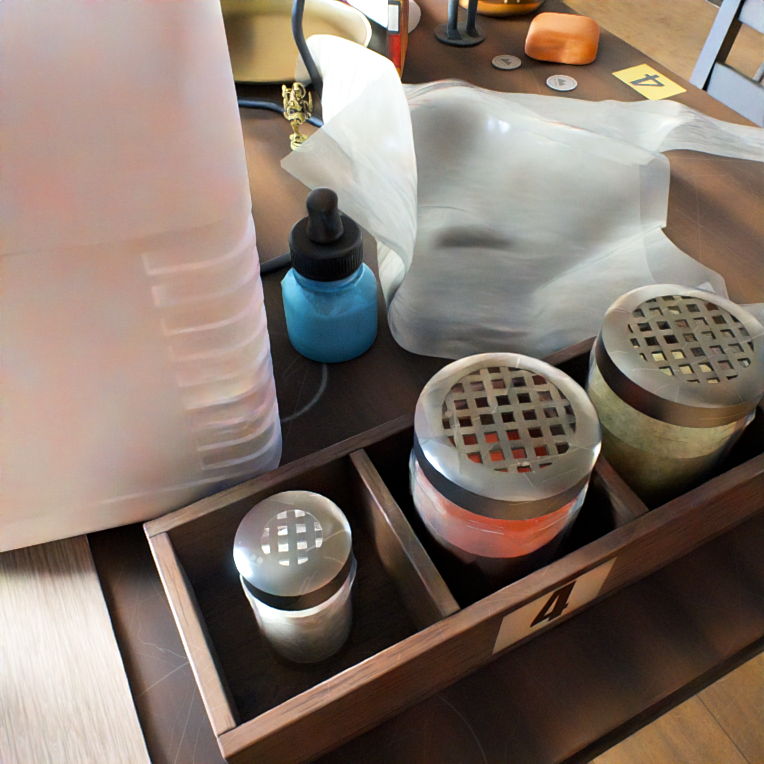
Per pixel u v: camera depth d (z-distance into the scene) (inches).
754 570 12.45
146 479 11.58
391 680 9.56
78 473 11.02
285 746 9.37
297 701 8.99
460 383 10.23
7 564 12.38
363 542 12.44
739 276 17.30
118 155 7.54
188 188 7.98
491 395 10.07
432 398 10.02
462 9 26.72
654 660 11.47
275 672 11.03
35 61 6.91
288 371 15.35
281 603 9.09
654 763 37.34
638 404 10.52
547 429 9.69
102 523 12.10
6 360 9.06
